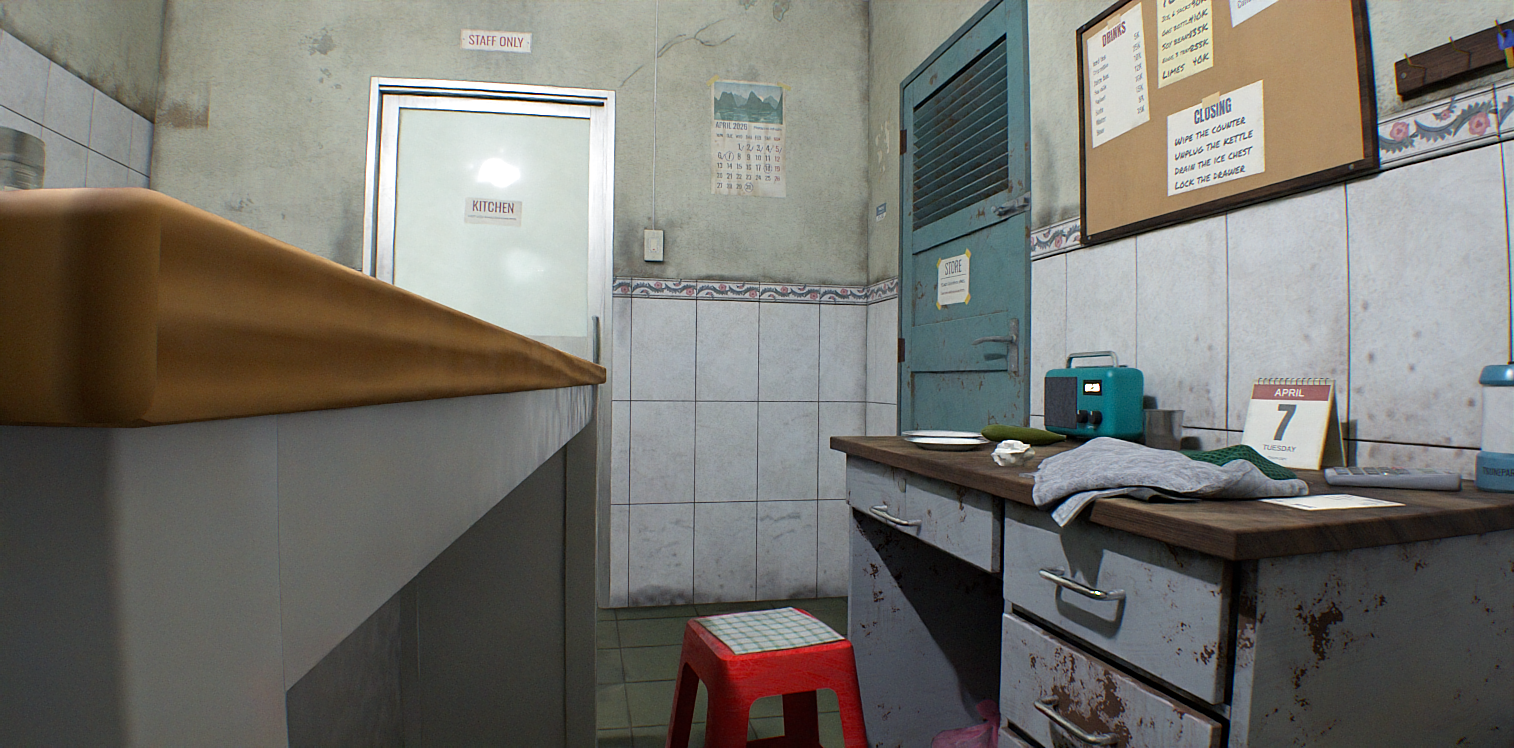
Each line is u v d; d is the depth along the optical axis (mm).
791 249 3091
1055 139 1877
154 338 81
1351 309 1100
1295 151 1179
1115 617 800
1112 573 808
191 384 87
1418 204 987
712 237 3023
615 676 2260
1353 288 1096
